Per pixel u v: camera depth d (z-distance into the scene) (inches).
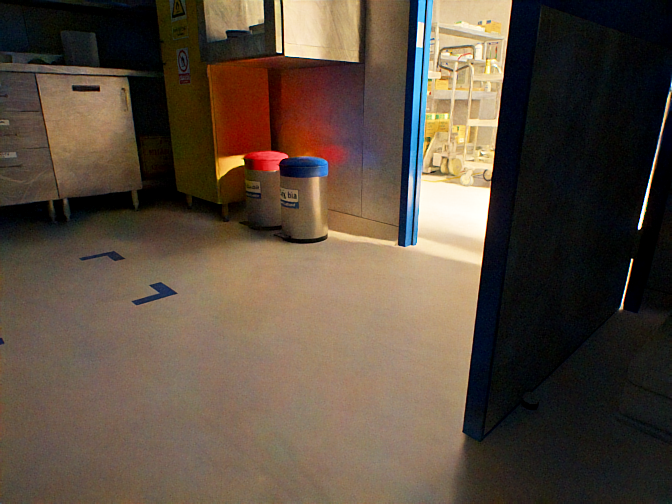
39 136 100.24
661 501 33.20
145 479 34.92
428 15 78.63
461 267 80.30
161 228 104.14
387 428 40.51
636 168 52.36
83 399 44.27
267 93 108.69
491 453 37.68
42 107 99.36
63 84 101.05
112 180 112.95
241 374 48.45
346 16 82.70
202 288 70.74
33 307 63.96
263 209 100.86
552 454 37.60
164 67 111.69
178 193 144.02
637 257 61.40
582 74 34.95
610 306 59.57
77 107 103.98
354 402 44.01
